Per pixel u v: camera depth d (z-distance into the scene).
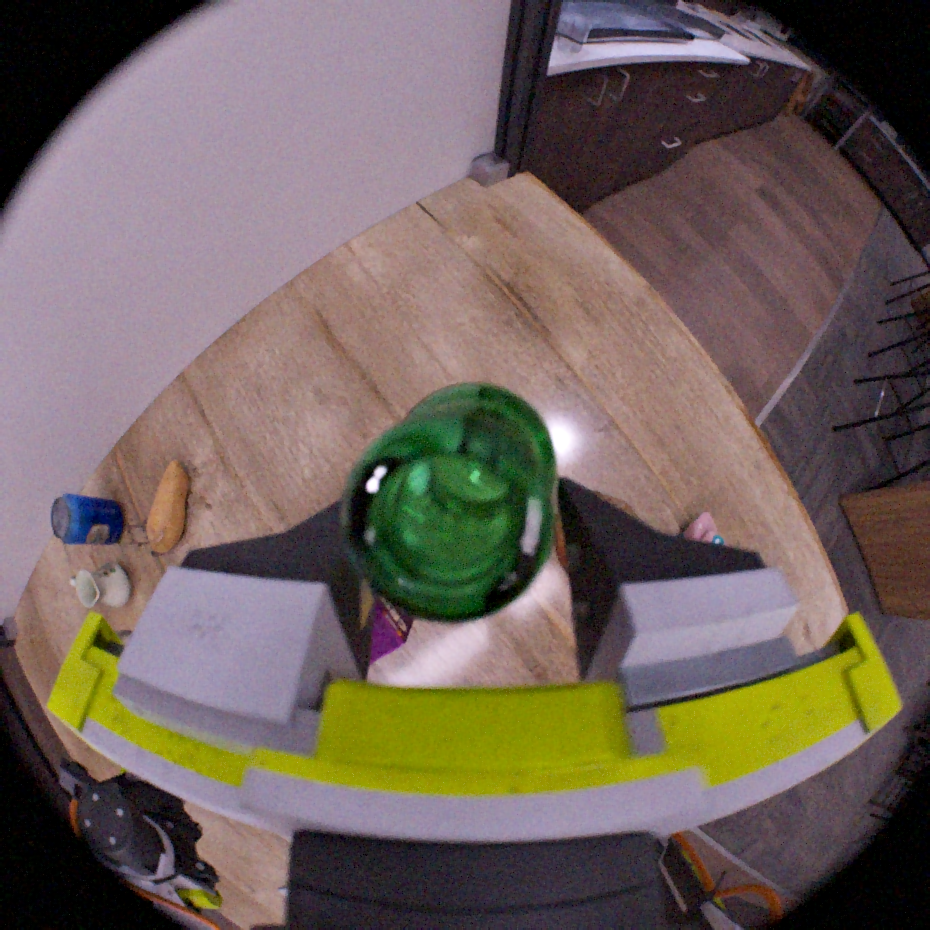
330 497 0.473
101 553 0.444
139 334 0.366
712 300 1.426
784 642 0.067
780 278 1.475
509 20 0.258
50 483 0.375
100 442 0.432
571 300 0.516
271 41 0.166
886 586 1.207
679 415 0.504
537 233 0.528
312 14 0.158
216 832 0.391
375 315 0.503
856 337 1.475
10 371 0.208
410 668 0.452
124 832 0.094
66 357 0.283
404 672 0.451
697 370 0.513
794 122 1.801
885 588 1.218
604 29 0.522
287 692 0.053
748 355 1.404
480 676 0.455
